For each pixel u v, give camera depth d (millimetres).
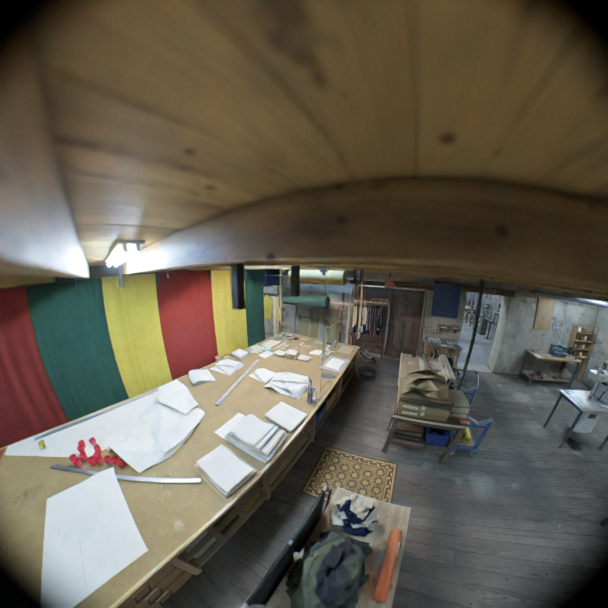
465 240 292
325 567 425
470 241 287
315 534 782
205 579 482
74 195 219
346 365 3479
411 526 985
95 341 2035
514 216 221
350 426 2804
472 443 1719
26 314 987
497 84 58
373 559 532
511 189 210
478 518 764
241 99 144
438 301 4302
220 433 1730
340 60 92
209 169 311
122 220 496
